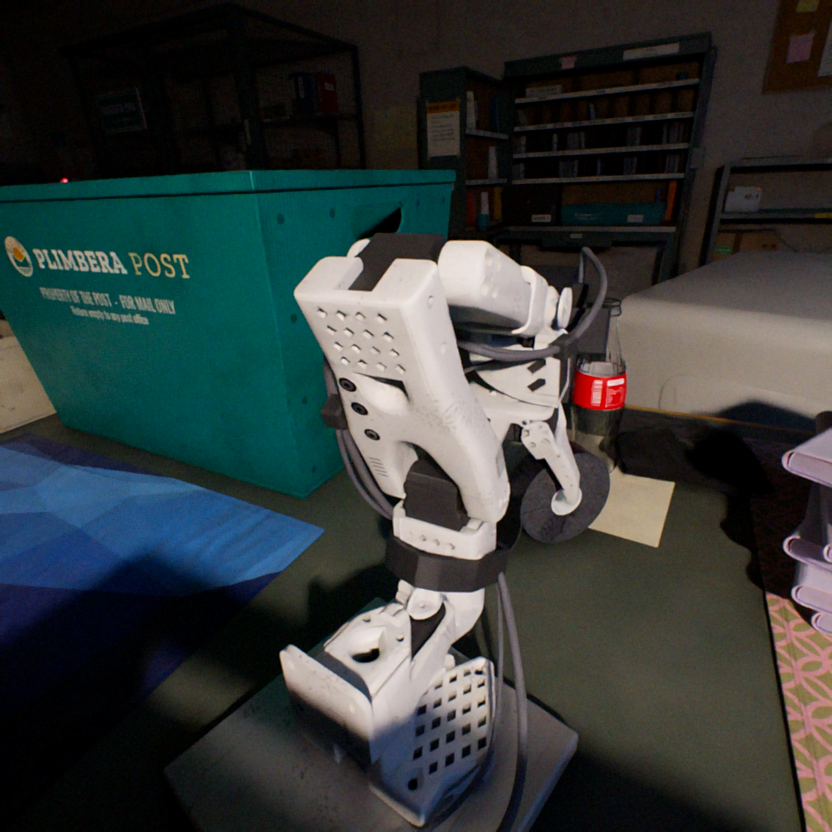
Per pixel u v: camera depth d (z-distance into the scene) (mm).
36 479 554
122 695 311
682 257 3639
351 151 4515
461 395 199
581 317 362
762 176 3252
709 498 477
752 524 440
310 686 217
